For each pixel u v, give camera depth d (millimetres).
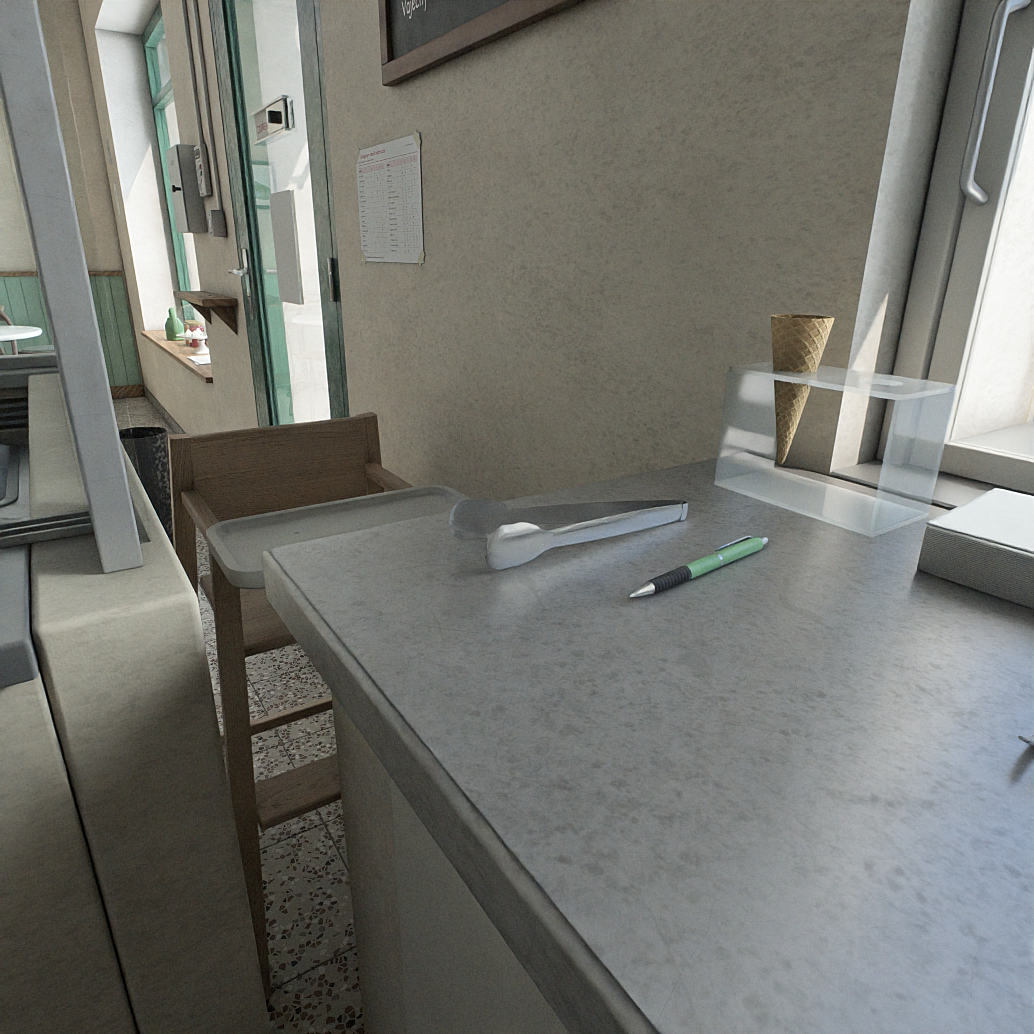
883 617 400
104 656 401
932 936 211
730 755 288
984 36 556
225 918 500
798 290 657
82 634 391
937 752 291
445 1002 401
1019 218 718
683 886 227
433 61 1082
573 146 879
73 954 444
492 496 1216
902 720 311
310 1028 1070
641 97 772
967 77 571
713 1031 184
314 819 1466
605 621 392
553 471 1048
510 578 442
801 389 576
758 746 293
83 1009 460
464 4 1000
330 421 1301
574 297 932
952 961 204
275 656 2056
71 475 633
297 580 436
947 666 352
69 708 399
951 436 651
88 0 4323
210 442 1194
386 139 1303
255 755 1650
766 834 248
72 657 391
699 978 198
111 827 433
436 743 292
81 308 392
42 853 415
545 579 442
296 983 1136
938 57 570
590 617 396
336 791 1102
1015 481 603
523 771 277
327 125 1530
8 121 352
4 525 501
